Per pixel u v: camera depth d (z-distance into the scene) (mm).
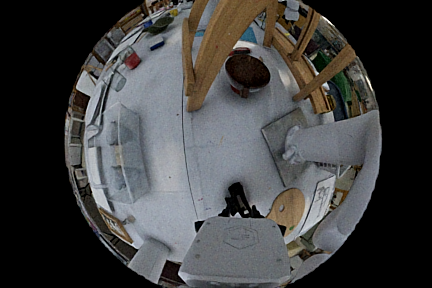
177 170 228
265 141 254
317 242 71
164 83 240
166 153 229
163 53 247
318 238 79
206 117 245
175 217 215
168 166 227
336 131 100
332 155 109
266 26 177
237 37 65
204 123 243
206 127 243
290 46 206
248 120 254
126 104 223
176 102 240
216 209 229
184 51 110
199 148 238
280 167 241
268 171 249
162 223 207
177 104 240
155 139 228
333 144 105
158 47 247
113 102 215
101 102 200
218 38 64
